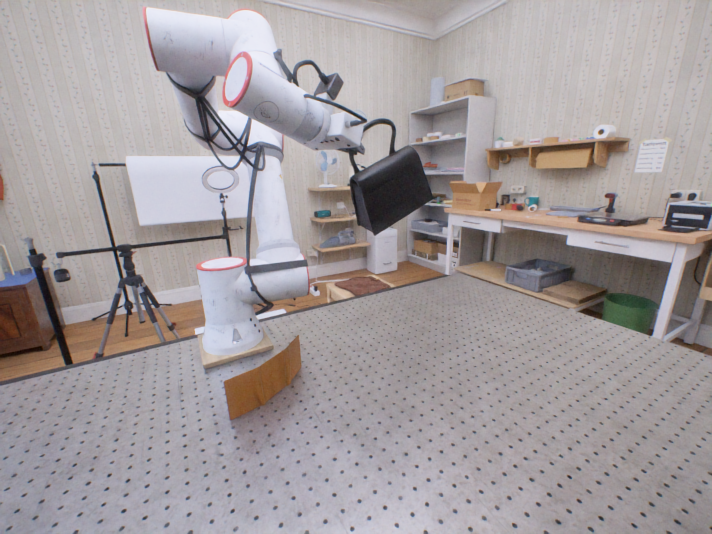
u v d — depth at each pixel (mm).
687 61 1925
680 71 1957
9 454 515
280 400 623
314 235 3468
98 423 576
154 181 2424
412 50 3517
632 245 1765
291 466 482
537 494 432
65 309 2552
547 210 2610
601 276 2515
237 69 456
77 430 561
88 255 2549
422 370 706
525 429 540
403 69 3518
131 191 2587
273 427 557
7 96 2135
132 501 436
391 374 698
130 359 777
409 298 1108
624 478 451
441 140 3296
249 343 782
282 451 508
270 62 474
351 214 3520
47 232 2395
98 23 2264
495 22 2952
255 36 484
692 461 474
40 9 2115
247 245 757
